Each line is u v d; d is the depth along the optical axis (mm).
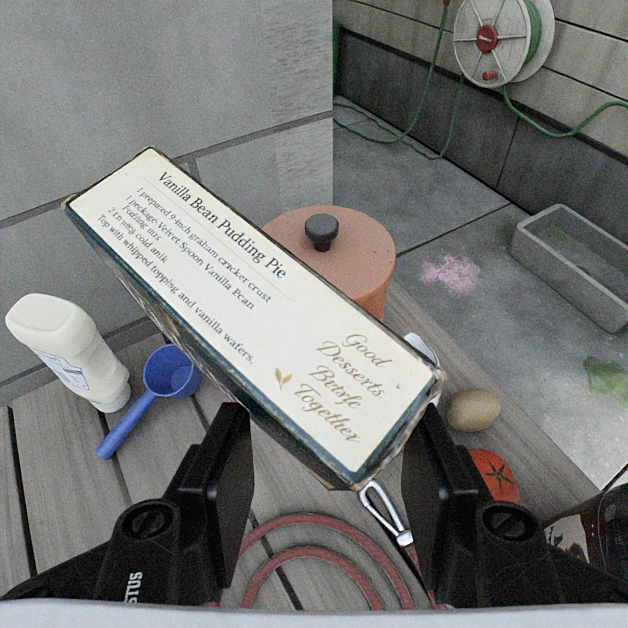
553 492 347
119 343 534
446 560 77
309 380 89
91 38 297
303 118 458
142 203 107
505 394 413
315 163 513
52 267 410
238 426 101
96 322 490
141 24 310
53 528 333
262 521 340
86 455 378
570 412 1056
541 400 1083
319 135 486
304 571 314
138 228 103
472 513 76
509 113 1493
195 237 103
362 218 369
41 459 374
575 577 62
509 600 54
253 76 393
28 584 59
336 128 2117
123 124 357
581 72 1192
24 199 350
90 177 372
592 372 1134
